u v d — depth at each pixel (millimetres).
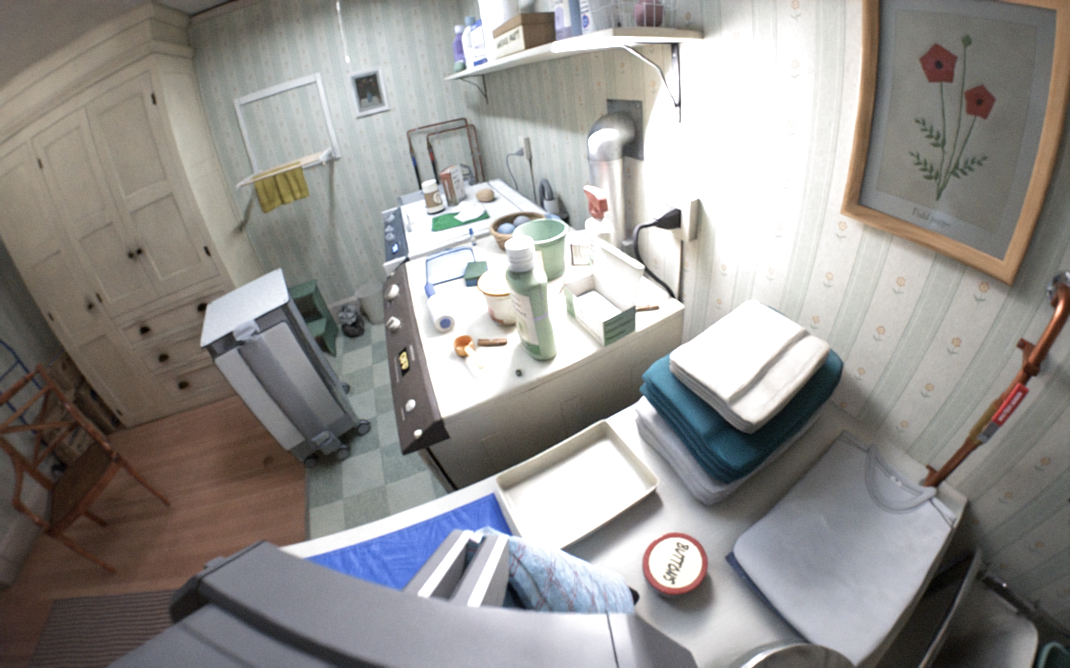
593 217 895
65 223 847
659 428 565
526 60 1092
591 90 1100
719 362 512
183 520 914
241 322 1073
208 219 1449
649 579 367
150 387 1382
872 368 515
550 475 572
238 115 1643
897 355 465
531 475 574
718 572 383
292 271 2181
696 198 831
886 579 262
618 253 790
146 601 469
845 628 228
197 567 738
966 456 308
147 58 942
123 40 817
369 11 1845
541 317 690
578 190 1407
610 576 319
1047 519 170
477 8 1830
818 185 546
